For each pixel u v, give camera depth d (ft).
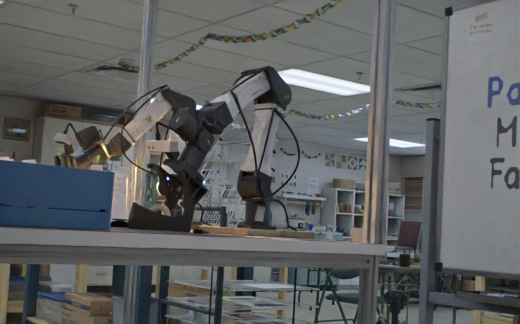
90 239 4.175
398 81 21.396
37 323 15.174
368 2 14.188
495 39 7.362
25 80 24.809
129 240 4.327
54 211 4.366
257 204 6.291
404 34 16.323
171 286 24.819
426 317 7.702
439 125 7.909
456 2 13.891
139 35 17.800
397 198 40.958
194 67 21.120
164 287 11.553
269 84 6.360
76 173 4.474
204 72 21.733
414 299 34.357
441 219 7.699
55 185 4.371
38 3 15.579
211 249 4.685
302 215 37.513
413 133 32.240
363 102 25.251
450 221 7.603
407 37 16.564
